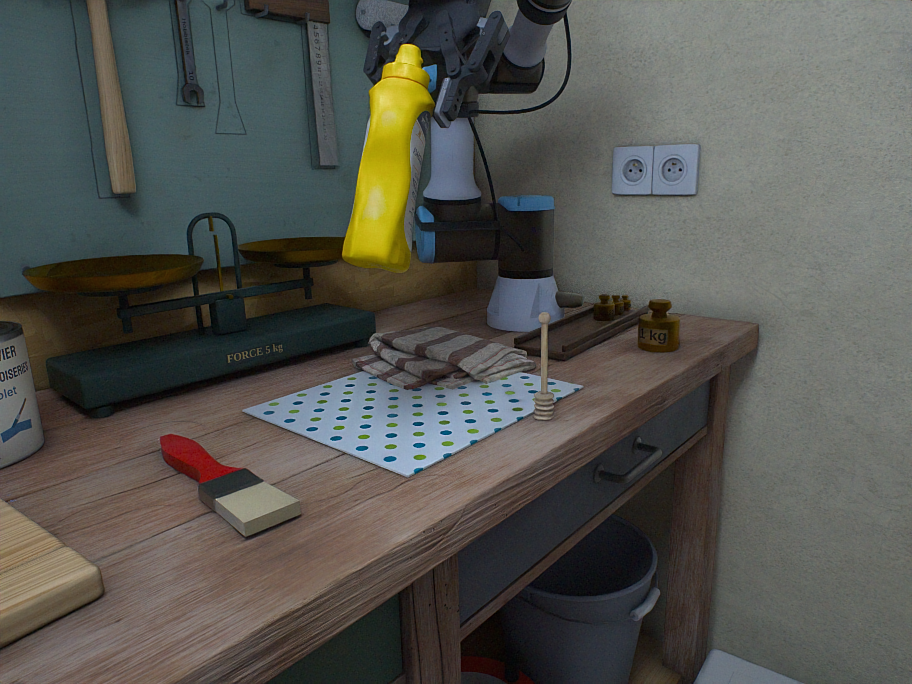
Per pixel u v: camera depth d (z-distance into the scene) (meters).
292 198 1.008
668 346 0.889
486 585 0.615
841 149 0.938
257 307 1.023
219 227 0.923
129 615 0.382
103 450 0.616
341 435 0.629
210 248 0.918
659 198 1.128
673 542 1.123
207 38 0.871
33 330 0.791
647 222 1.151
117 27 0.786
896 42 0.872
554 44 1.197
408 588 0.515
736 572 1.176
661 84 1.086
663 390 0.775
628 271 1.193
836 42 0.916
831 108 0.936
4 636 0.356
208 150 0.895
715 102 1.036
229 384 0.801
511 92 0.947
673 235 1.125
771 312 1.046
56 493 0.533
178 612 0.384
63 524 0.485
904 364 0.942
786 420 1.065
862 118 0.914
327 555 0.438
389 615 0.515
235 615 0.380
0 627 0.353
